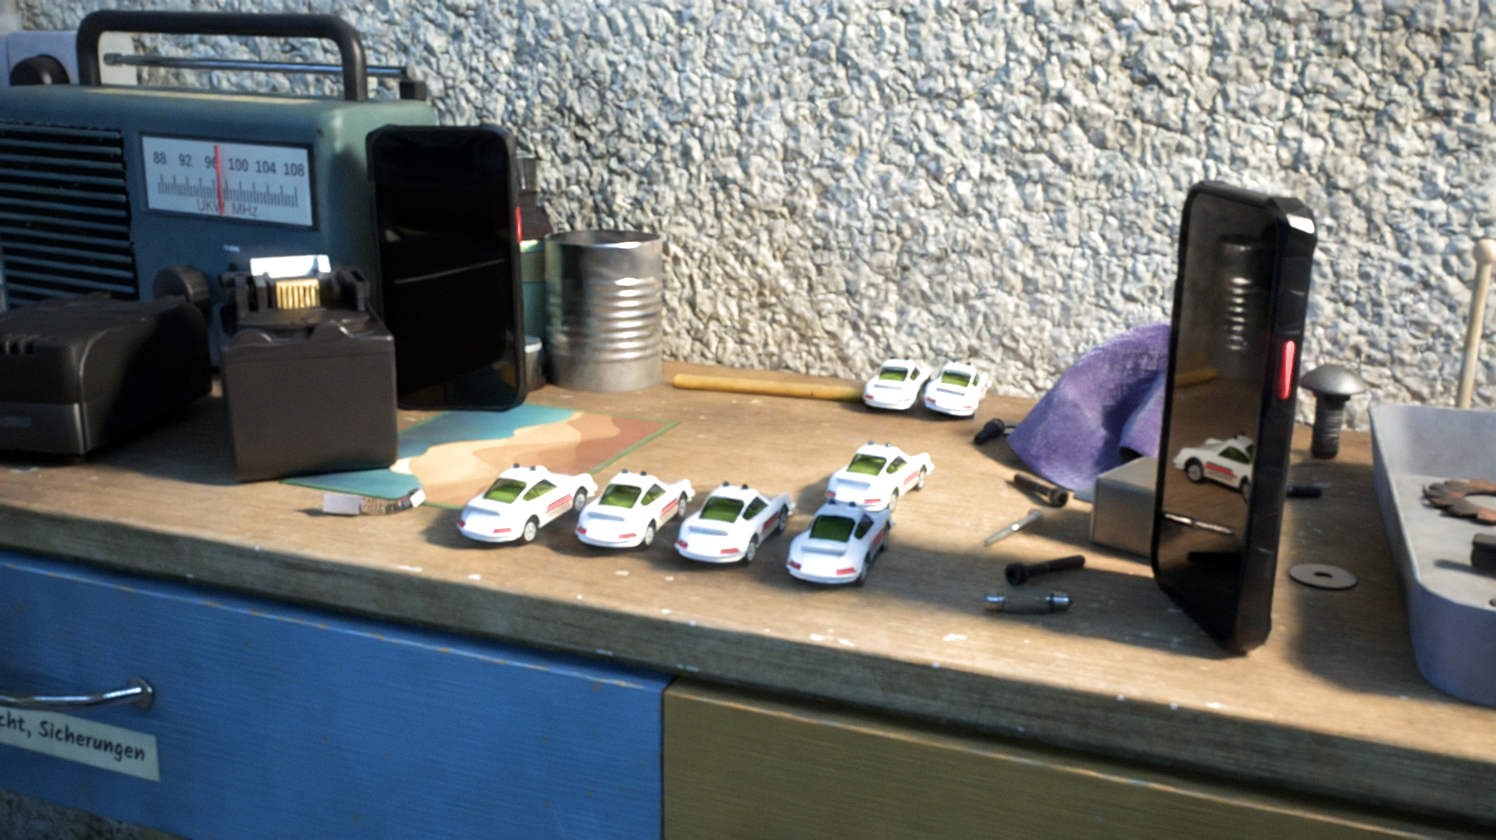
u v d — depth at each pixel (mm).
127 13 874
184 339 738
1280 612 522
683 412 784
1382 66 727
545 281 850
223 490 641
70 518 612
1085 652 485
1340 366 702
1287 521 621
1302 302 446
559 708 539
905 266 843
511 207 744
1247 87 752
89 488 641
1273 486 461
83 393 653
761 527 566
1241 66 752
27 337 653
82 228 855
